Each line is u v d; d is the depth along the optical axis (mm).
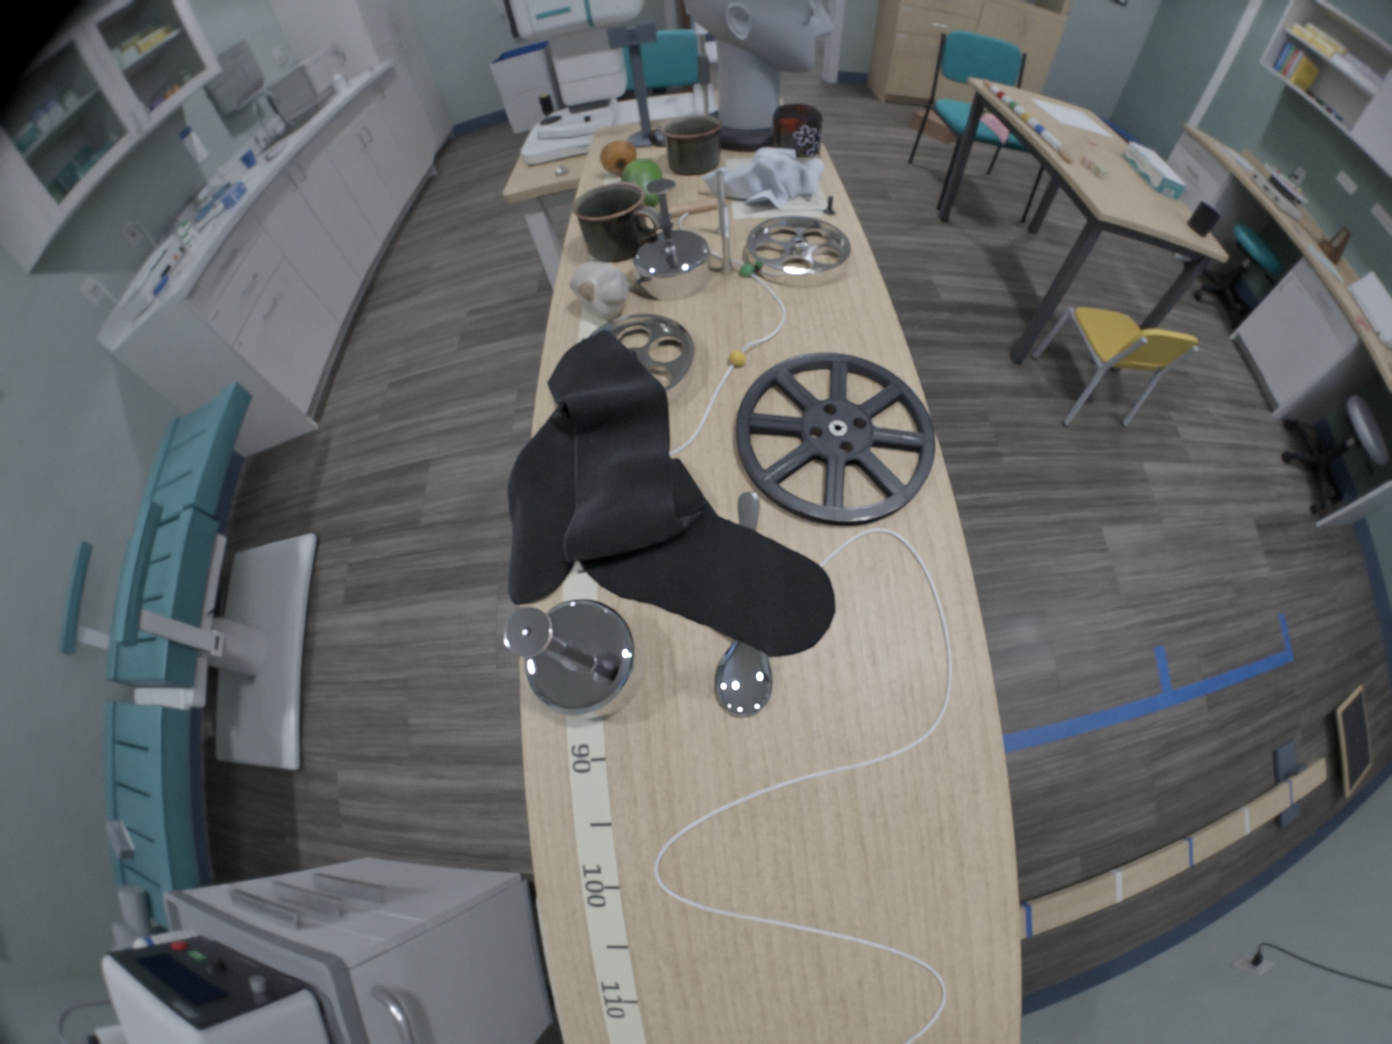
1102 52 1772
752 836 347
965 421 1528
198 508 850
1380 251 815
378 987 443
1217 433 1581
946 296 1704
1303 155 985
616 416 424
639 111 558
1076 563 1393
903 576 405
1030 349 1534
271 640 1237
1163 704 1264
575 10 532
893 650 388
